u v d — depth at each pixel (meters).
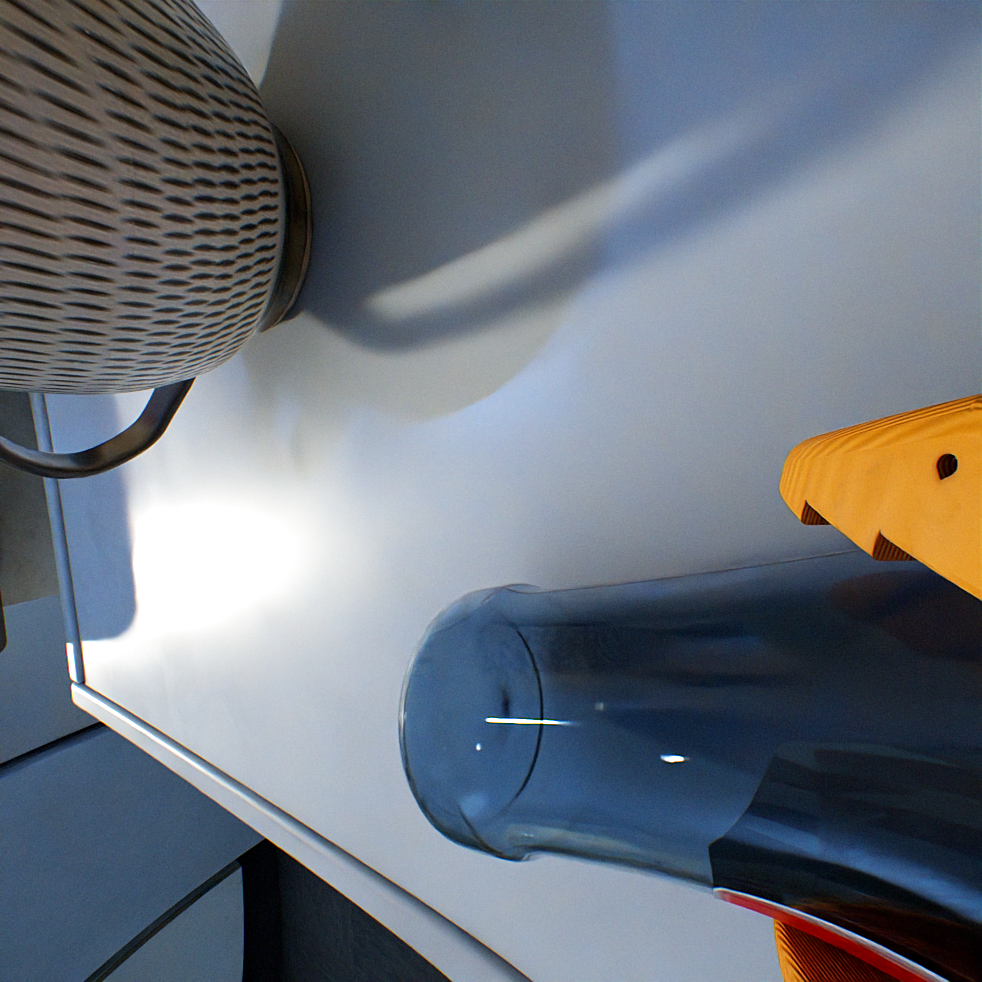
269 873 1.930
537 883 0.120
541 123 0.098
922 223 0.070
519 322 0.106
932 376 0.071
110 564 0.246
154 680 0.233
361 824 0.157
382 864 0.153
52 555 0.329
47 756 1.352
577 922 0.115
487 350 0.111
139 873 1.513
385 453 0.133
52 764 1.353
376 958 1.657
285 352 0.151
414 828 0.143
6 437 0.312
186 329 0.112
